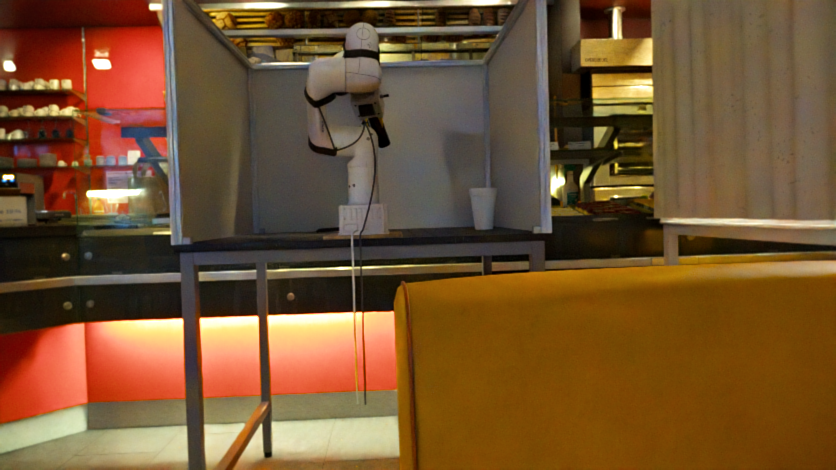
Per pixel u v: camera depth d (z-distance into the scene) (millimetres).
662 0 2141
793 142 1495
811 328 509
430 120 2231
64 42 5416
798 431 493
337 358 2567
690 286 513
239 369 2550
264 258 1406
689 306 506
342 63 1320
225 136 1855
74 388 2488
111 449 2315
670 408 487
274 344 2554
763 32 1607
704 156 1921
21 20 5197
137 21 5311
